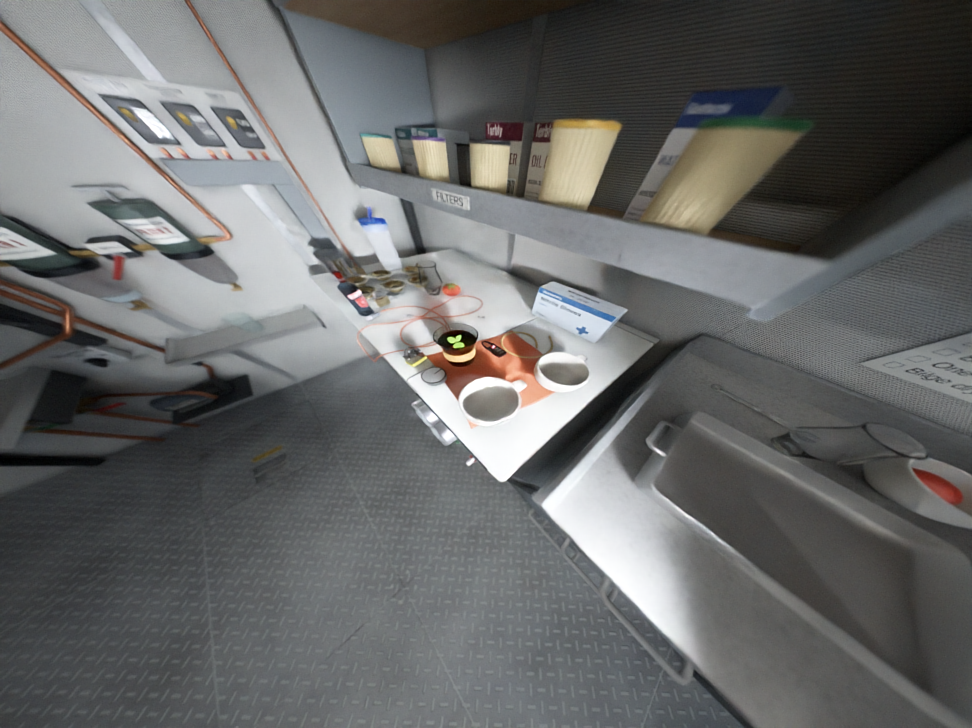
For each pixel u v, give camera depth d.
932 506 0.269
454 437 0.420
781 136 0.162
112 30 0.420
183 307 0.772
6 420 0.547
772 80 0.260
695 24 0.270
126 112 0.452
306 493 0.920
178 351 0.786
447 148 0.520
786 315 0.379
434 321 0.567
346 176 0.775
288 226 0.781
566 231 0.274
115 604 0.683
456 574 0.769
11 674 0.589
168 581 0.723
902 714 0.187
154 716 0.557
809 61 0.239
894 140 0.235
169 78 0.483
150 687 0.585
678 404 0.414
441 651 0.650
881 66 0.218
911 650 0.211
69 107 0.447
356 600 0.714
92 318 0.668
